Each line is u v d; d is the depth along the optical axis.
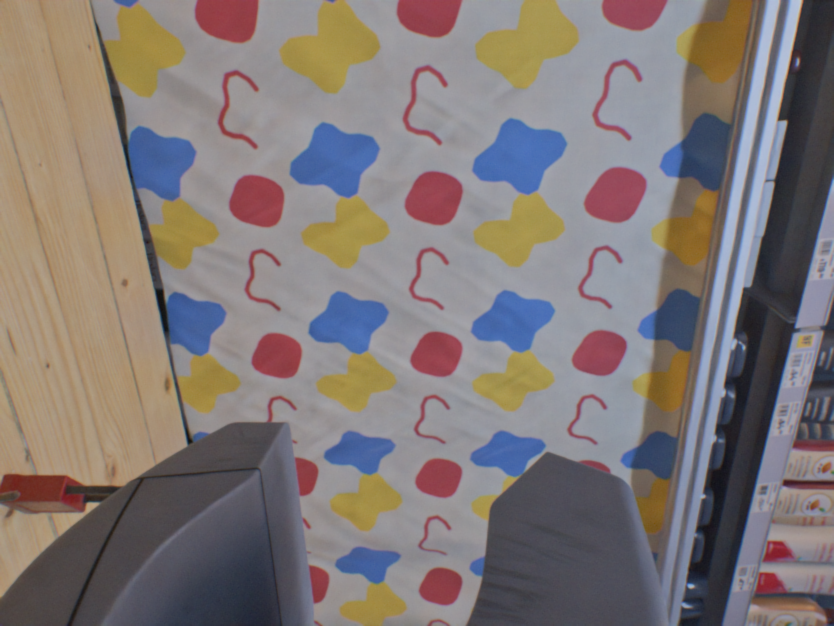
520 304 0.782
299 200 0.737
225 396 0.848
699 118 0.685
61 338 0.589
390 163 0.710
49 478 0.510
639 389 0.823
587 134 0.693
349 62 0.676
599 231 0.741
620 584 0.094
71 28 0.612
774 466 1.088
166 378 0.804
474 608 0.088
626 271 0.760
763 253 1.156
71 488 0.509
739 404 1.200
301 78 0.687
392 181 0.720
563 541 0.103
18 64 0.536
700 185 0.712
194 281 0.792
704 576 1.268
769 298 1.055
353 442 0.878
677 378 0.814
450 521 0.920
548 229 0.743
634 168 0.705
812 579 1.224
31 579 0.094
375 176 0.718
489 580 0.093
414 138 0.702
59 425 0.585
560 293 0.775
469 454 0.883
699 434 0.801
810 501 1.148
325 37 0.661
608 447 0.865
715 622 1.388
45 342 0.566
